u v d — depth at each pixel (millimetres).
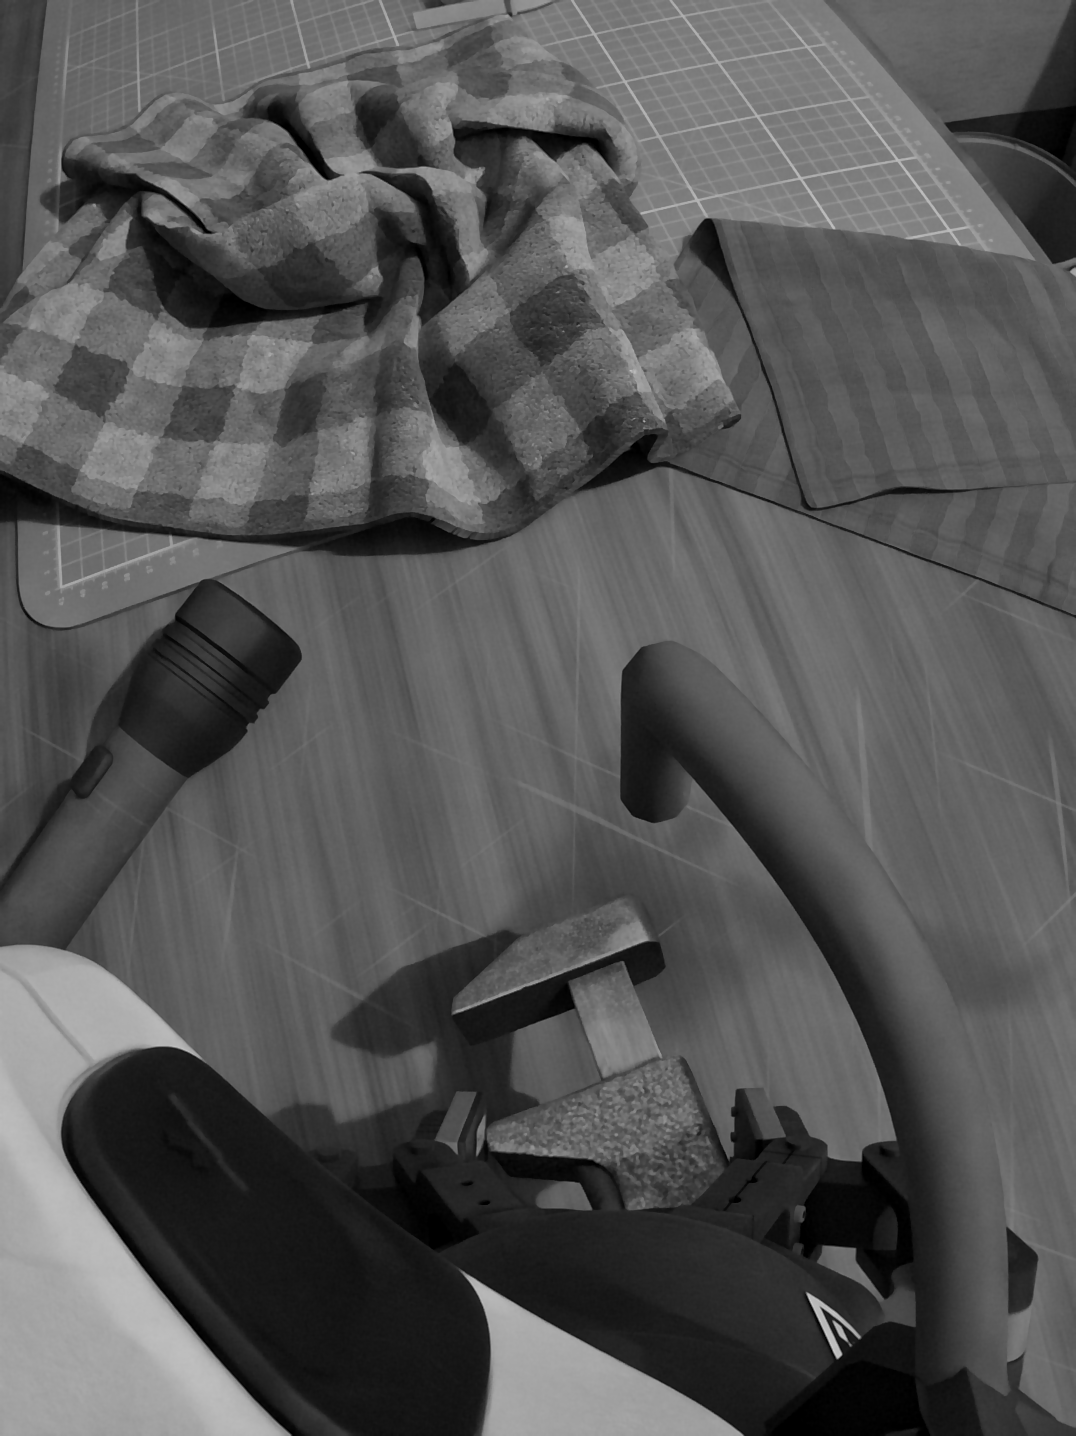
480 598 364
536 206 378
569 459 347
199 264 394
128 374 406
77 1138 51
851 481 358
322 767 350
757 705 337
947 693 329
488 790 339
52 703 375
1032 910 301
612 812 331
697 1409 62
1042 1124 278
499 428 364
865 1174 185
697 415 363
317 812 345
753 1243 115
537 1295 98
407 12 502
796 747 330
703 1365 84
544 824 333
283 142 411
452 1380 52
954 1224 65
